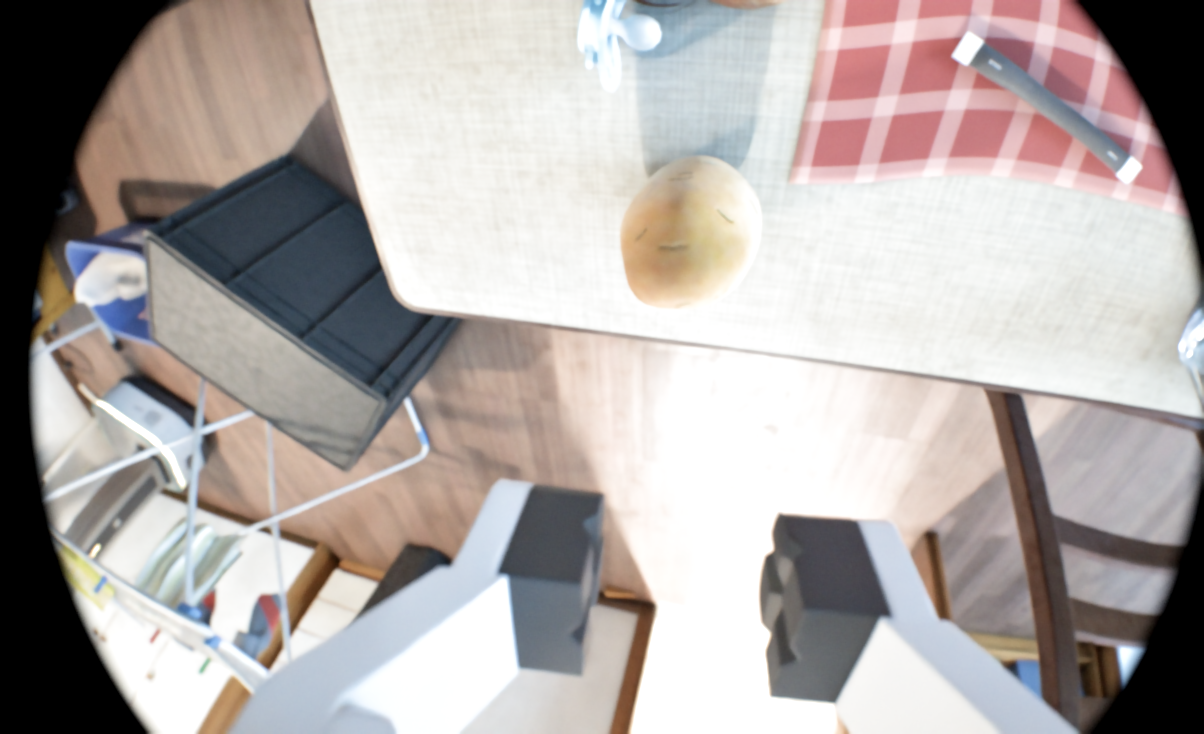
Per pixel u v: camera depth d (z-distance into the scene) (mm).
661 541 1888
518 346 1421
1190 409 270
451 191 313
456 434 1771
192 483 1178
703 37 227
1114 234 228
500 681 59
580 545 58
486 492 1974
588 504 64
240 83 1087
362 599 2692
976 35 195
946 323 287
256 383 1116
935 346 298
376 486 2184
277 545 1595
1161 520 1229
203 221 976
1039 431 1165
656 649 2580
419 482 2059
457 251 342
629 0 224
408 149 301
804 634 53
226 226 1004
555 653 60
